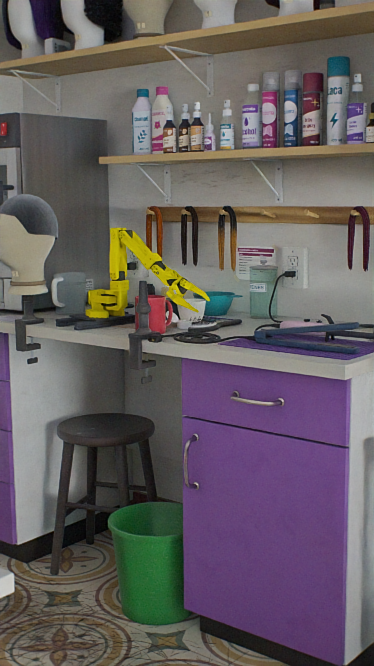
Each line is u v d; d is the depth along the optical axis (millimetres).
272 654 2206
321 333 2163
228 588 2196
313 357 1966
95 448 2854
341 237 2503
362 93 2406
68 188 2827
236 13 2635
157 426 2998
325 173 2510
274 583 2101
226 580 2197
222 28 2360
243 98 2657
